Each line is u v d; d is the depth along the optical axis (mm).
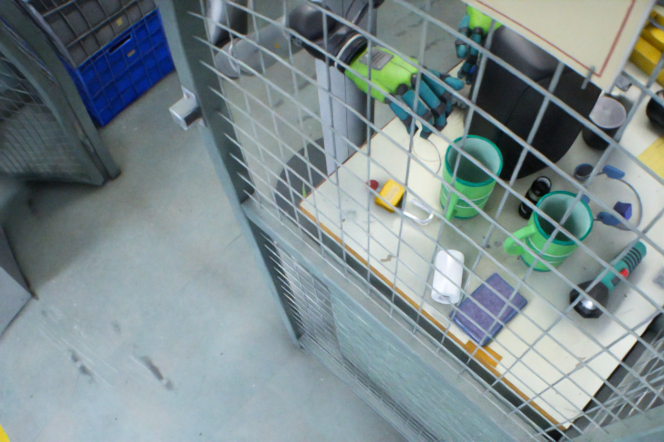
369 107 465
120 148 1926
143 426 1661
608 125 882
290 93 2025
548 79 686
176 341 1739
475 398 851
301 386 1723
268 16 2145
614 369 887
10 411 1638
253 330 1764
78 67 1544
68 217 1839
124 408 1672
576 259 892
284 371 1733
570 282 448
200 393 1699
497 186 921
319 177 1771
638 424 550
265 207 896
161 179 1896
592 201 924
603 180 937
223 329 1759
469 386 856
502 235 896
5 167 1899
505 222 903
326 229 892
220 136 762
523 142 363
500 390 902
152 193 1879
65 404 1662
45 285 1765
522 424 844
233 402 1697
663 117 926
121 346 1724
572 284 447
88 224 1835
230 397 1701
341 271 897
